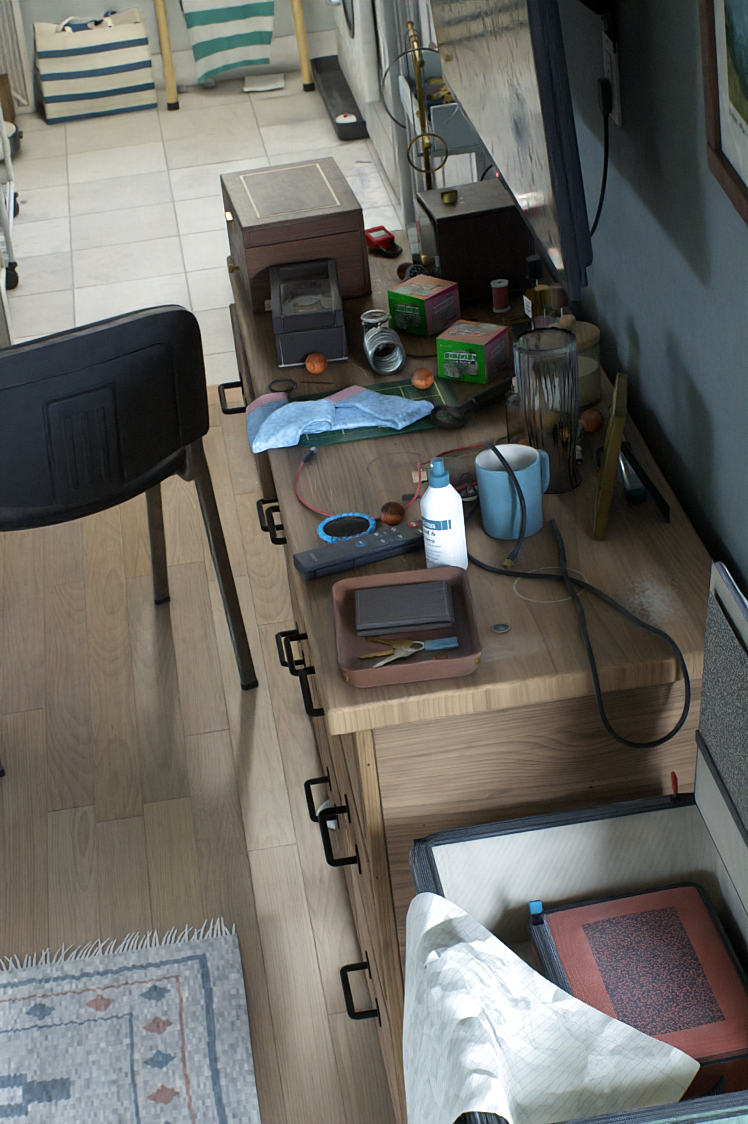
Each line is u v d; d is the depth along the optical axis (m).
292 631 4.043
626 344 3.322
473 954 2.427
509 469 2.886
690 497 3.046
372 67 6.525
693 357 2.899
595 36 3.203
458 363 3.379
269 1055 3.455
